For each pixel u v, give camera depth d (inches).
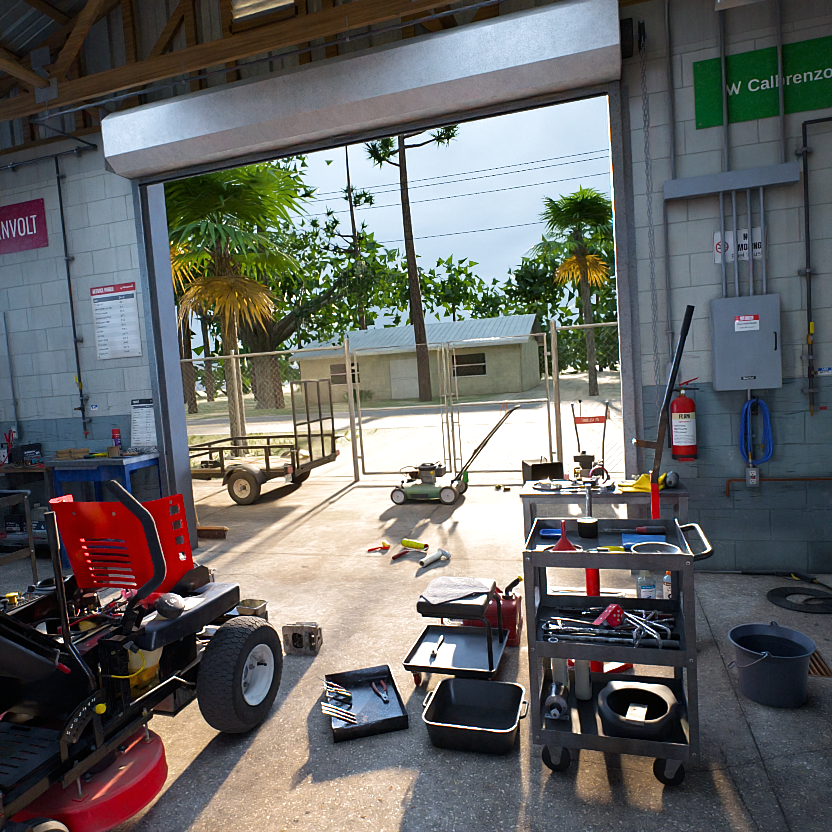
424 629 118.81
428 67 149.33
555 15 139.45
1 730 77.76
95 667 77.35
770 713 91.72
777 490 146.86
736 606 130.80
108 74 170.14
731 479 148.32
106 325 203.03
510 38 142.90
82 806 70.50
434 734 88.82
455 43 146.84
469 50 145.99
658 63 146.36
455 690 100.34
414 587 156.44
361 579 165.38
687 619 73.82
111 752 77.78
